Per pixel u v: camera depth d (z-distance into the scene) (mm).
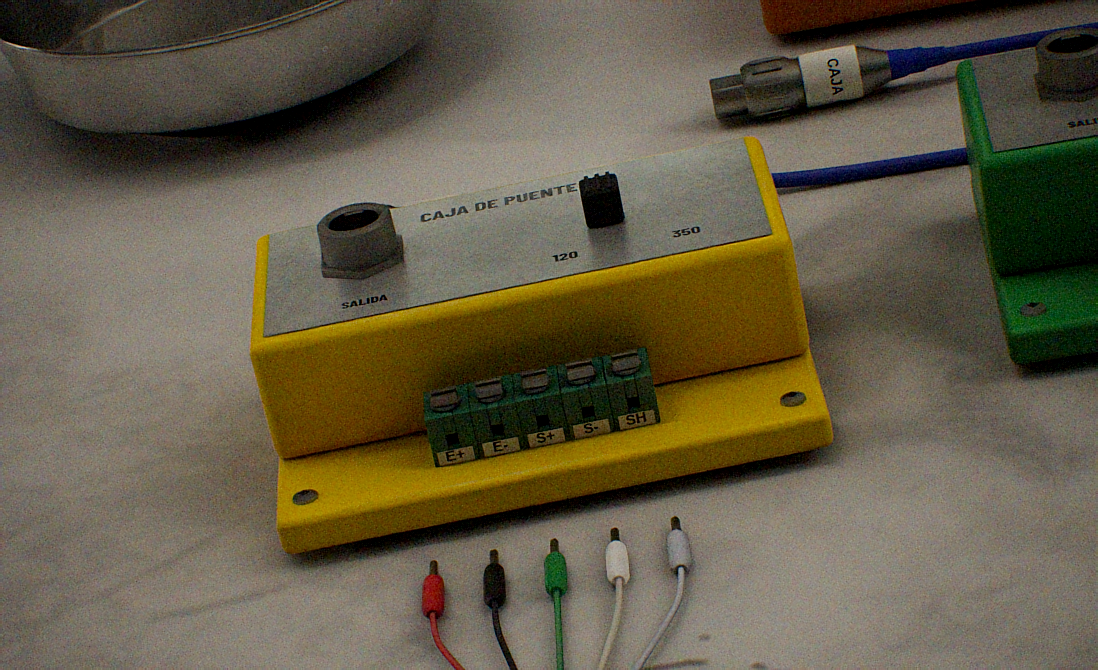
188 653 656
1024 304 696
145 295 825
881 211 782
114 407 768
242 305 807
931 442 674
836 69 840
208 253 842
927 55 843
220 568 685
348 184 865
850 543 643
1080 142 696
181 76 881
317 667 640
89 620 676
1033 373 692
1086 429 666
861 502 657
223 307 808
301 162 886
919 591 621
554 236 705
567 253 695
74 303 829
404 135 889
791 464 677
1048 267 710
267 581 676
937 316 725
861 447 678
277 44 880
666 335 689
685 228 695
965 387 692
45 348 807
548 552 664
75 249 862
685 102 870
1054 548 626
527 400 676
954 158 796
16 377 795
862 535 645
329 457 696
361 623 653
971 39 871
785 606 626
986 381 693
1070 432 666
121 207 883
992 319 719
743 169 717
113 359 793
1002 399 684
